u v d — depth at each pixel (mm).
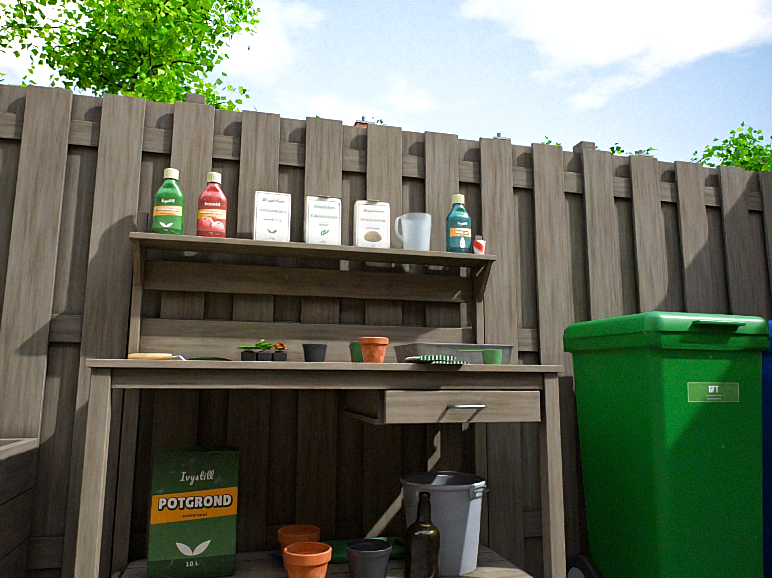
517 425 2240
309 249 1972
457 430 2177
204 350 1965
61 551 1814
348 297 2119
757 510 1807
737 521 1782
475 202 2376
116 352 1925
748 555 1782
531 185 2435
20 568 1714
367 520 2045
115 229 1983
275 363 1486
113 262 1966
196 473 1690
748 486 1805
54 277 1919
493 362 1706
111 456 1875
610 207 2498
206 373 1460
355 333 2103
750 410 1833
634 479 1822
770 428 2020
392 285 2166
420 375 1598
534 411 1649
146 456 1930
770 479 2020
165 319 1950
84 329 1912
